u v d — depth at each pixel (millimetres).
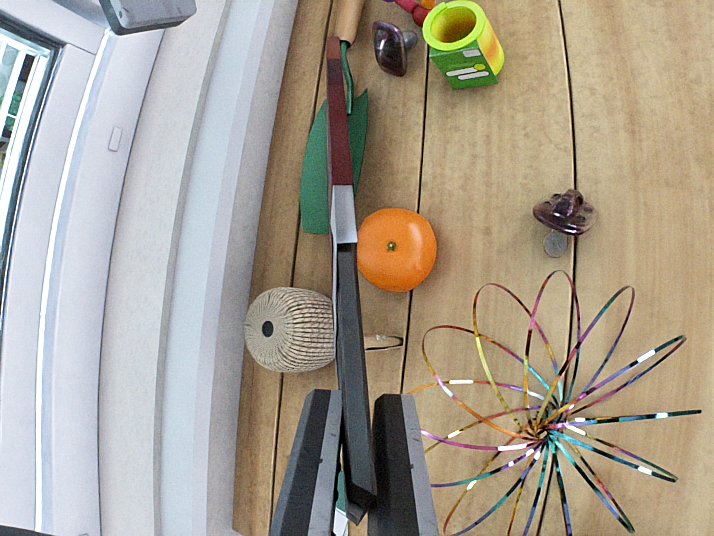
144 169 441
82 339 424
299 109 475
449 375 339
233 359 458
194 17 449
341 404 92
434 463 333
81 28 407
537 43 331
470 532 305
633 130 281
